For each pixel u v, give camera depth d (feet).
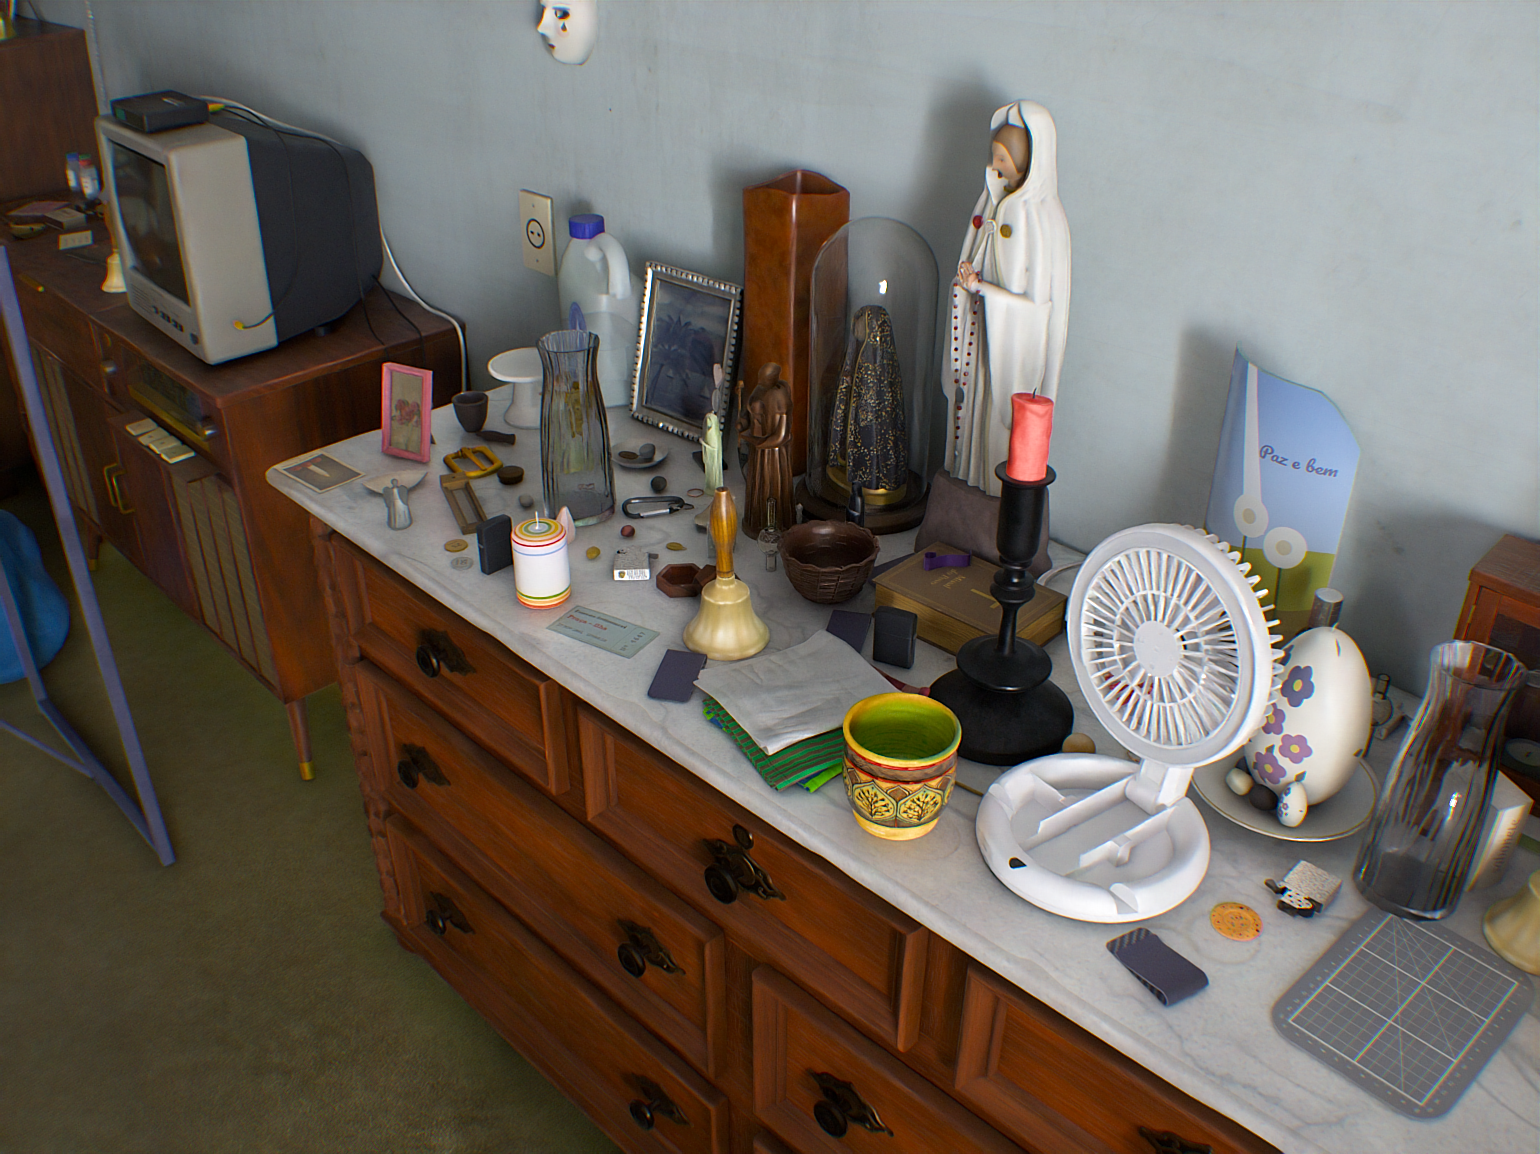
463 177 6.716
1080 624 3.362
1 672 8.142
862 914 3.662
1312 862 3.359
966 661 3.744
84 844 7.109
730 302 5.207
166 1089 5.736
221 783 7.604
